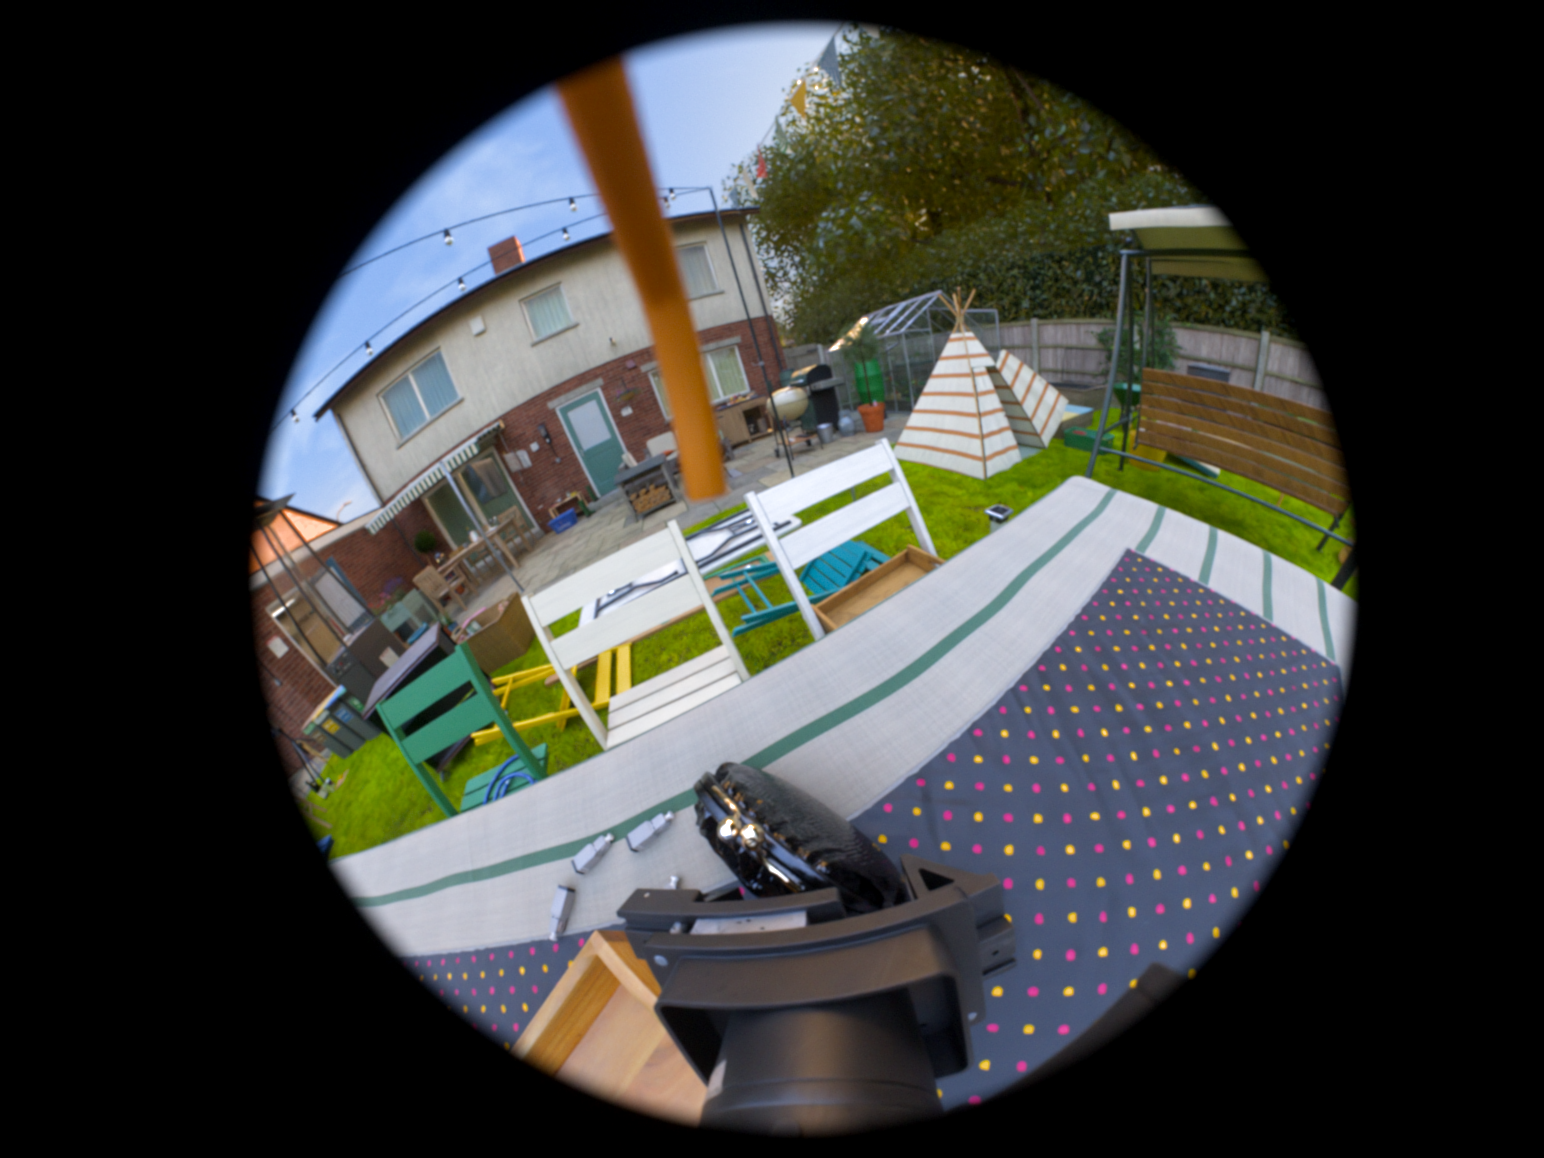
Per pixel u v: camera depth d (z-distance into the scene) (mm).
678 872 156
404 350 2325
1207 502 1210
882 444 763
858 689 252
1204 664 146
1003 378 2258
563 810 197
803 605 685
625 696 716
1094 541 311
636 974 75
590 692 1368
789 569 673
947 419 2433
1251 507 998
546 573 3220
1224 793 77
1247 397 514
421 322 2170
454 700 1309
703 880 151
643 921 71
